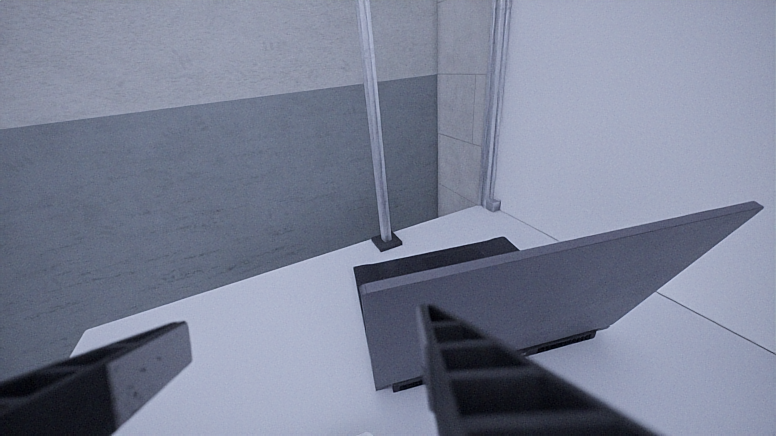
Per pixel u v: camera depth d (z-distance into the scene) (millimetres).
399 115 1253
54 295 1006
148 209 1017
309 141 1145
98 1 779
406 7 1093
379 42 1103
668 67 428
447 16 1097
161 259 1099
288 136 1106
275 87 1025
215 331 530
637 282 321
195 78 926
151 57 865
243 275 1257
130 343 78
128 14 811
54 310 1024
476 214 823
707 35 385
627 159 508
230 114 1003
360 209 1361
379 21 1075
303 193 1219
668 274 326
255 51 960
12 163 836
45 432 56
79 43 796
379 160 629
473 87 1069
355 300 568
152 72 879
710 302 456
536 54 609
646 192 495
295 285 623
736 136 385
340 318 531
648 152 477
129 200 984
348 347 476
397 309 231
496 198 834
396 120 1257
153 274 1109
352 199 1323
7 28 736
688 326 455
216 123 997
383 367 327
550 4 556
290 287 619
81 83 828
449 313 80
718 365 399
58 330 1054
